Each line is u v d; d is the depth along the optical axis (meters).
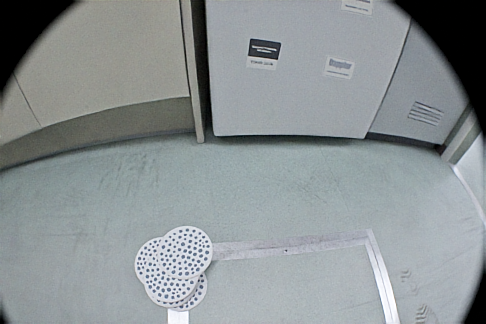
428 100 0.421
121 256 0.377
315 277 0.355
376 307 0.311
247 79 0.397
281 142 0.581
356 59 0.341
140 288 0.342
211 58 0.353
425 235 0.397
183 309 0.318
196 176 0.501
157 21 0.289
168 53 0.354
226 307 0.327
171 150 0.560
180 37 0.328
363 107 0.450
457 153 0.532
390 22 0.245
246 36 0.316
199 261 0.335
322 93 0.425
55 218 0.424
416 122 0.503
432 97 0.408
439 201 0.464
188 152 0.553
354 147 0.585
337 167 0.527
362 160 0.550
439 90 0.380
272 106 0.457
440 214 0.434
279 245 0.394
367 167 0.533
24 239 0.380
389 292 0.324
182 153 0.551
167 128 0.593
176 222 0.425
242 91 0.422
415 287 0.323
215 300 0.334
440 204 0.457
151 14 0.273
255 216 0.435
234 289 0.346
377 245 0.387
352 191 0.478
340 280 0.349
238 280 0.355
